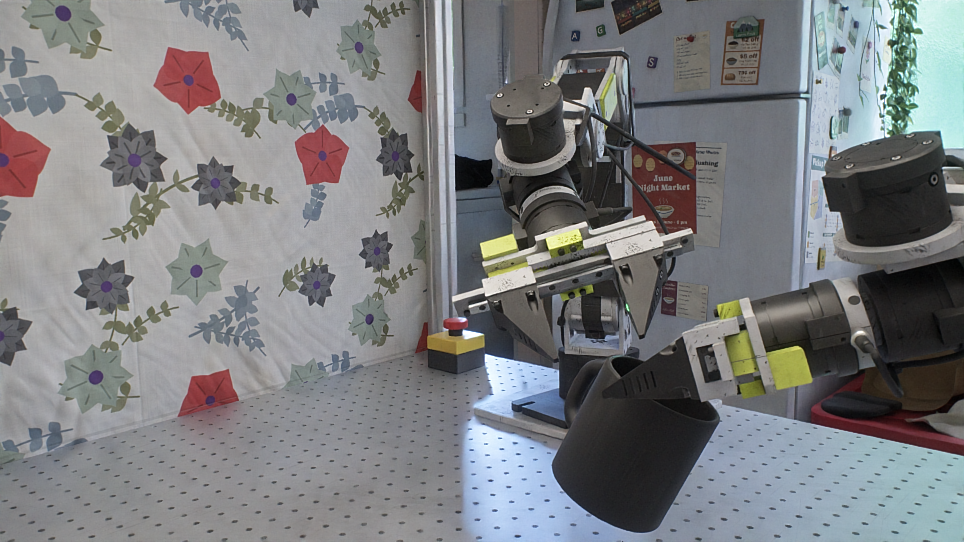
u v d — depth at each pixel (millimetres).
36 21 910
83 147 958
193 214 1068
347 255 1267
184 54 1041
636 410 505
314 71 1193
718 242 2124
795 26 1929
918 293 469
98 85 965
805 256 2058
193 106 1056
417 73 1347
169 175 1039
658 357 467
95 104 964
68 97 941
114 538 735
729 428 993
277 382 1188
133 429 1030
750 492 807
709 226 2137
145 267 1025
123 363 1015
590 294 988
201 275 1084
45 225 934
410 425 1023
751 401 2114
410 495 813
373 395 1154
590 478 521
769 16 1968
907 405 2108
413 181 1360
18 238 914
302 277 1206
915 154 439
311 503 799
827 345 473
